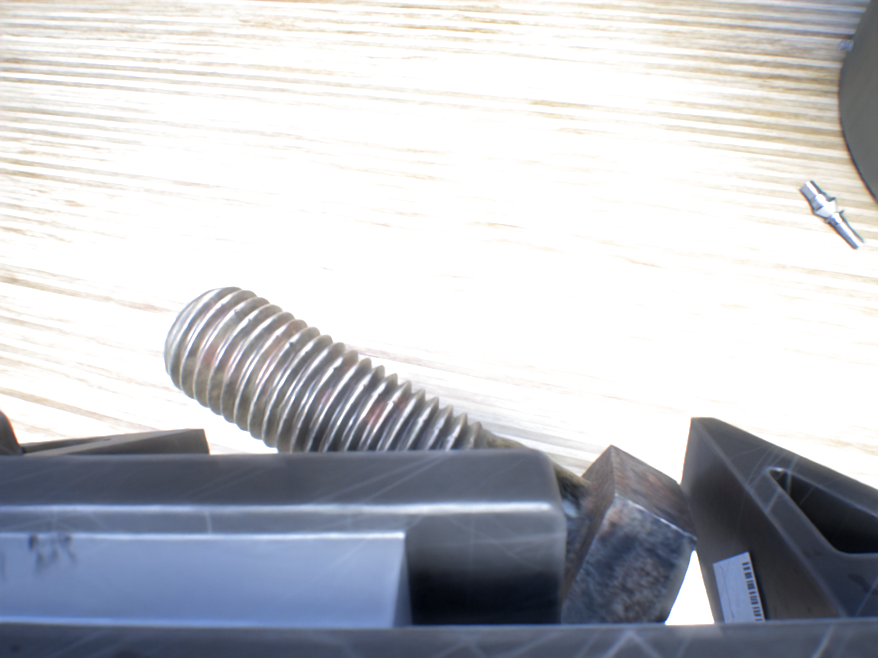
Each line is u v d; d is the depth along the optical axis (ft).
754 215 0.914
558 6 1.100
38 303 1.084
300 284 1.005
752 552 0.250
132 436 0.287
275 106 1.135
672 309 0.889
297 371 0.315
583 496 0.301
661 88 1.010
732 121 0.969
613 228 0.945
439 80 1.090
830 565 0.209
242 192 1.084
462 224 0.990
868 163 0.862
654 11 1.062
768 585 0.237
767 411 0.823
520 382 0.893
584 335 0.899
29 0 1.363
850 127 0.891
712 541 0.293
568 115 1.023
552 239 0.956
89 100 1.224
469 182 1.013
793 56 0.988
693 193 0.941
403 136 1.065
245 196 1.080
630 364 0.874
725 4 1.043
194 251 1.061
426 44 1.122
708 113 0.981
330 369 0.314
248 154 1.109
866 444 0.789
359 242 1.012
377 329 0.957
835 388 0.817
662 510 0.279
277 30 1.196
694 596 0.767
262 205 1.068
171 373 0.327
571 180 0.983
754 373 0.841
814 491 0.256
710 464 0.294
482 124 1.045
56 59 1.282
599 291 0.916
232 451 0.933
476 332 0.928
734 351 0.856
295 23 1.194
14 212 1.163
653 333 0.883
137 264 1.073
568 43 1.070
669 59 1.025
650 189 0.955
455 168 1.026
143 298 1.048
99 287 1.072
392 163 1.050
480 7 1.129
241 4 1.237
